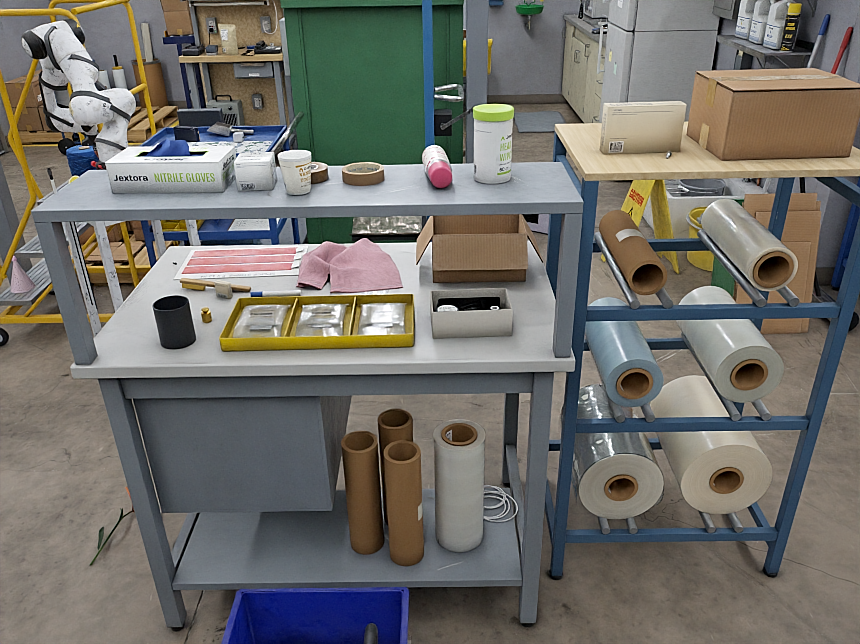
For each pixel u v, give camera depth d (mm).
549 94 8066
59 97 6393
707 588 2176
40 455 2787
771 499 2505
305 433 1799
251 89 6225
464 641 2029
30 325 3716
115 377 1633
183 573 2015
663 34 5095
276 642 1888
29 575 2266
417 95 3695
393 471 1871
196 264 2098
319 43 3577
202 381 1685
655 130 1726
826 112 1638
